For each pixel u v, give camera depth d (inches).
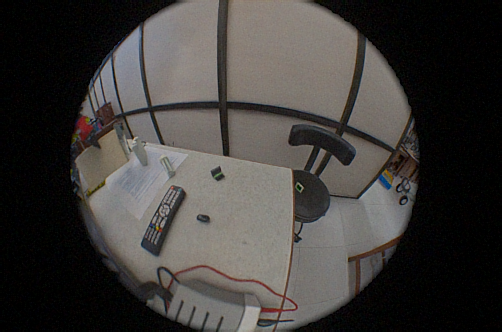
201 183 12.55
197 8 11.41
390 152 23.98
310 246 32.31
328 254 28.24
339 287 15.80
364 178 37.14
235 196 11.54
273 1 8.97
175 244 7.25
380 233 25.91
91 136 4.22
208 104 34.57
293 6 8.92
